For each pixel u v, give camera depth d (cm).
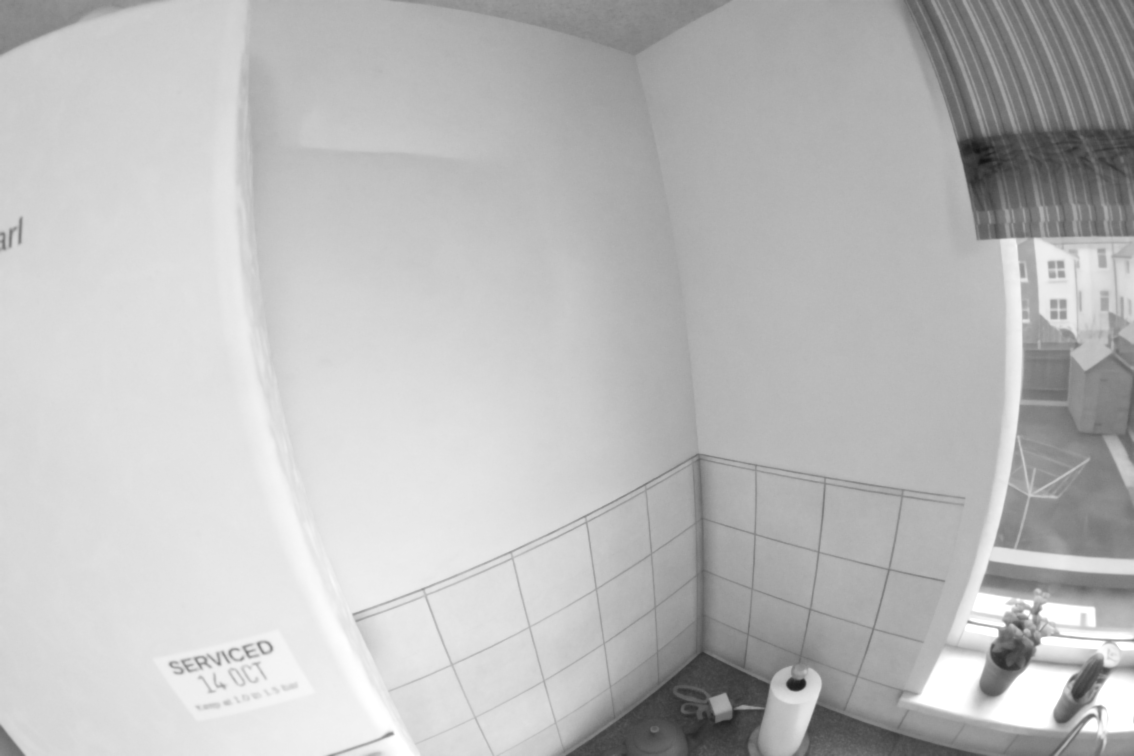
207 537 18.1
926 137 40.2
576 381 70.4
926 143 40.6
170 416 17.3
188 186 17.3
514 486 64.0
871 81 44.1
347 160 48.8
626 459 77.3
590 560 72.1
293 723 19.3
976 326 40.6
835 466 63.6
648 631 82.6
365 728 22.3
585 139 71.1
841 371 60.7
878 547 56.4
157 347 16.8
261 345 28.5
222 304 19.1
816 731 58.2
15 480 10.2
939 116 37.4
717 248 76.4
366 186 50.6
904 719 46.7
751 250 70.6
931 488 48.6
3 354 10.1
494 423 62.0
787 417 70.7
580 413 71.0
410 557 54.5
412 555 54.6
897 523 53.4
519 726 63.6
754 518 79.0
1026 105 23.4
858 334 57.2
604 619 74.7
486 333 61.2
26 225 10.6
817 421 65.7
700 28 64.6
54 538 11.6
